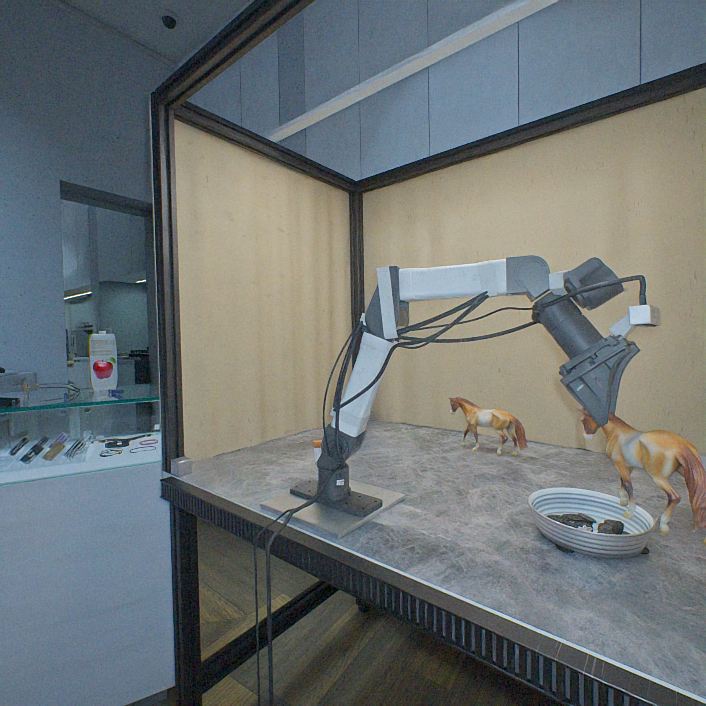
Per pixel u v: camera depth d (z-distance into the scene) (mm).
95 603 1097
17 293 2246
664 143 1004
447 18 1628
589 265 614
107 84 2607
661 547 613
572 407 1158
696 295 981
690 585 520
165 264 984
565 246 1152
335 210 1552
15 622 1015
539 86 1425
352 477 946
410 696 1224
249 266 1233
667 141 1000
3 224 2197
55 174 2385
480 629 461
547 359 1194
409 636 1469
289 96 2206
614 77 1287
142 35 2696
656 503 771
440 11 1645
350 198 1593
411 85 1739
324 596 1410
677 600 491
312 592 1385
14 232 2235
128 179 2711
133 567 1139
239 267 1211
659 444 481
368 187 1537
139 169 2768
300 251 1414
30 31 2288
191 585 1026
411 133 1747
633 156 1049
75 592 1075
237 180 1204
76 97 2469
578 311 618
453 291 682
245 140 1165
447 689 1246
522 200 1230
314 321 1455
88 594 1089
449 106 1635
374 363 735
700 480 431
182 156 1069
